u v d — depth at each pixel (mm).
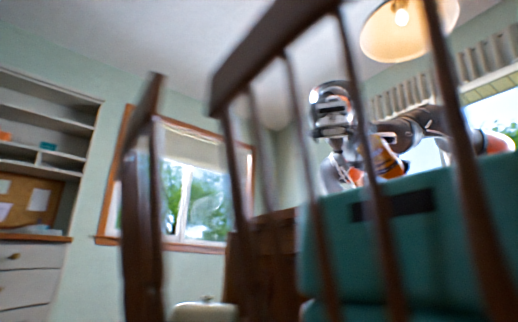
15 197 2088
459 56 2082
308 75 2813
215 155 3247
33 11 2261
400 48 1386
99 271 2278
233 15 2194
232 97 418
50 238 1673
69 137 2392
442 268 264
